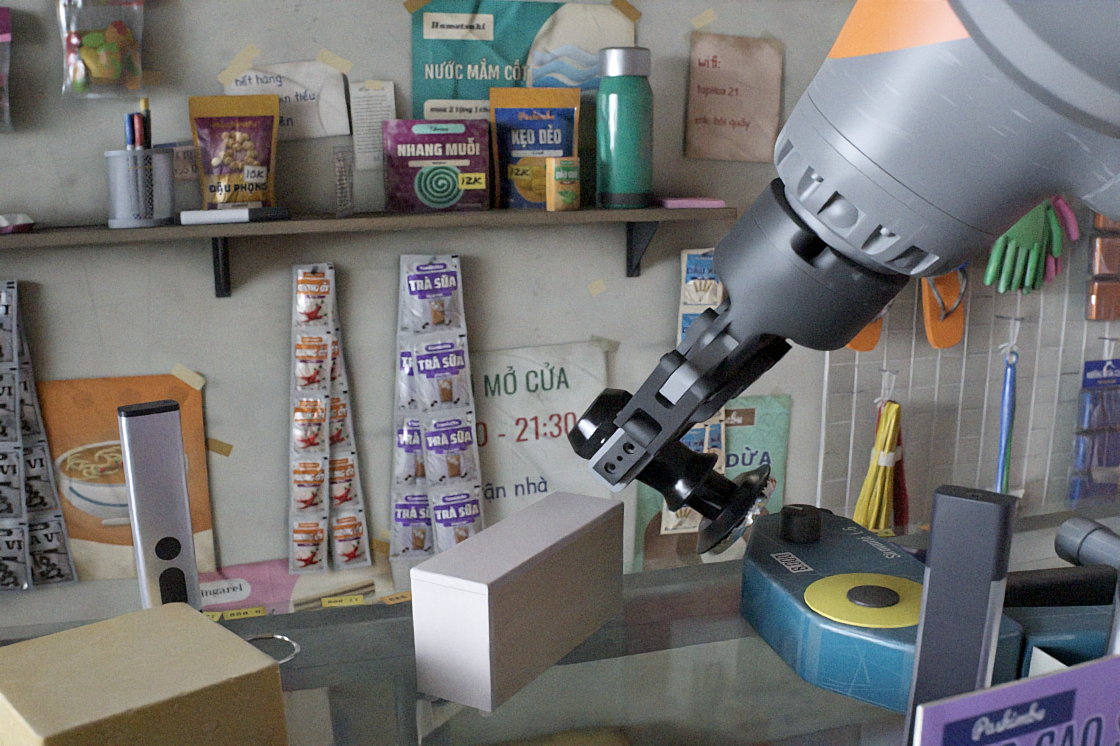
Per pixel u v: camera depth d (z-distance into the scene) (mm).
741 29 1533
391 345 1503
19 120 1294
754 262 466
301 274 1430
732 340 481
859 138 413
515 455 1591
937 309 1677
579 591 528
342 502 1530
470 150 1405
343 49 1388
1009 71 261
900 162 406
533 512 542
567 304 1561
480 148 1408
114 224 1280
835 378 1718
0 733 413
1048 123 375
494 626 463
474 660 467
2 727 408
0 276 1333
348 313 1476
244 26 1345
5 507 1385
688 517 1686
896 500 1759
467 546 498
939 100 388
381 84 1407
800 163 437
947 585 366
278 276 1437
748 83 1553
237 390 1458
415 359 1498
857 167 416
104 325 1387
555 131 1461
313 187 1421
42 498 1407
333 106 1398
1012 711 265
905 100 396
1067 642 466
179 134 1356
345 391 1494
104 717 387
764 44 1546
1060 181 403
